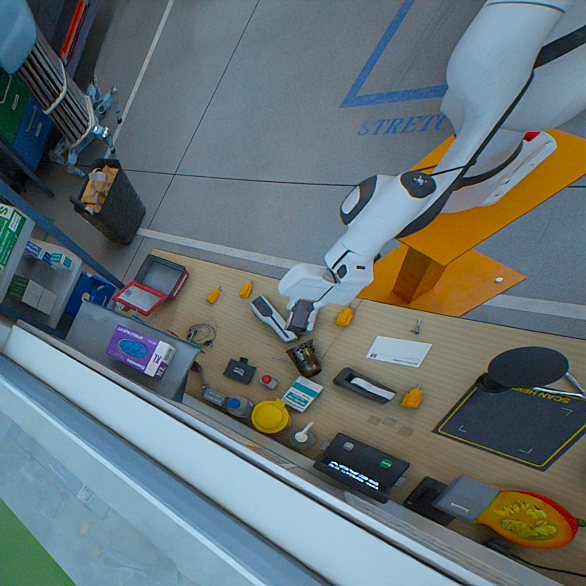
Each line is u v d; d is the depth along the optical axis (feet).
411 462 3.528
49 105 8.645
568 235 5.054
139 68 9.756
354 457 3.694
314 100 7.036
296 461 3.918
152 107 9.343
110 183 7.923
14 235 4.346
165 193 8.797
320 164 6.815
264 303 4.287
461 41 2.238
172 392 3.982
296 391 4.087
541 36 2.092
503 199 3.604
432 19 6.203
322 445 3.951
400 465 3.488
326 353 4.033
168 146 8.904
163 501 2.684
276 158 7.303
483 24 2.139
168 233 8.617
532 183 3.522
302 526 2.235
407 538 2.061
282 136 7.291
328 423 3.947
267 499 2.368
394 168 6.165
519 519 3.007
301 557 2.222
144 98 9.537
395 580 1.969
